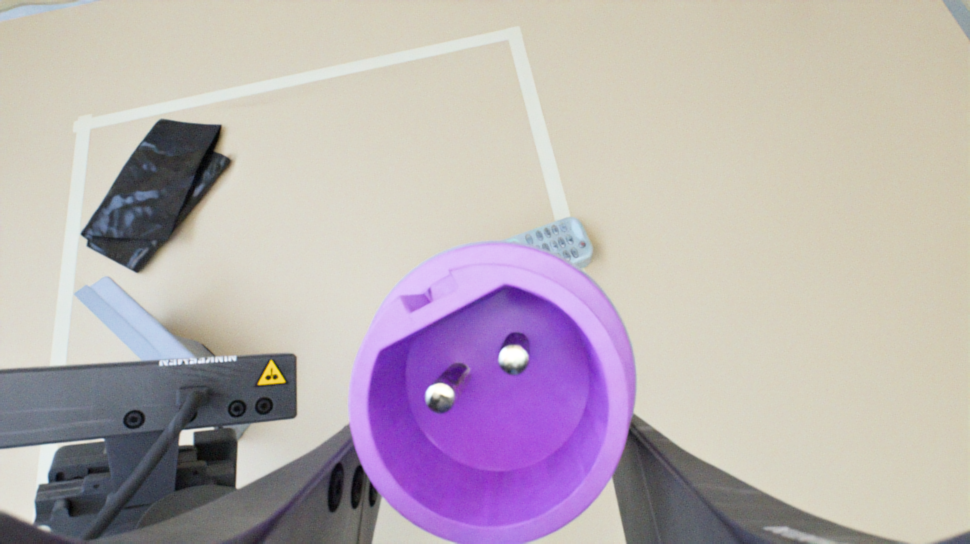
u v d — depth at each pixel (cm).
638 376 51.9
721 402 50.6
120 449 24.9
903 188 56.9
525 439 12.5
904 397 49.6
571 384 12.5
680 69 64.3
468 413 12.6
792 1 66.7
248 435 52.5
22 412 23.0
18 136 67.6
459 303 9.8
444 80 66.1
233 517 8.0
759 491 9.0
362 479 12.1
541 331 12.6
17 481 52.4
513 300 12.7
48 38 73.2
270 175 62.9
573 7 68.8
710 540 8.3
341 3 71.8
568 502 9.5
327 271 58.1
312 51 69.2
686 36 66.0
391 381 11.5
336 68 67.9
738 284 54.5
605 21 67.6
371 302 56.5
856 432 48.9
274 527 8.0
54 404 23.5
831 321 52.5
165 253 60.2
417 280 12.2
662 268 55.6
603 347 9.6
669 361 52.2
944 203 56.0
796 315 53.0
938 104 60.2
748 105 61.9
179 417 21.2
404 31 69.3
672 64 64.6
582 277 12.0
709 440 49.5
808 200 57.2
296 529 8.7
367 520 12.8
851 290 53.5
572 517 9.5
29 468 52.8
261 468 51.3
